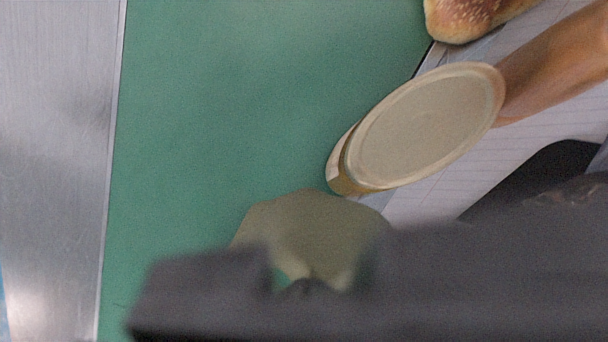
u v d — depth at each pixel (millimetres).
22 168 456
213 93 260
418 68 189
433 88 151
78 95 344
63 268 501
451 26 166
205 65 255
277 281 295
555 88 136
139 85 295
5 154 467
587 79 128
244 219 277
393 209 222
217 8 234
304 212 167
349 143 181
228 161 276
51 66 349
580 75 127
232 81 248
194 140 286
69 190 416
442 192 204
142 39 276
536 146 174
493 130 180
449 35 169
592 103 158
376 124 168
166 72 275
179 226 334
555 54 129
